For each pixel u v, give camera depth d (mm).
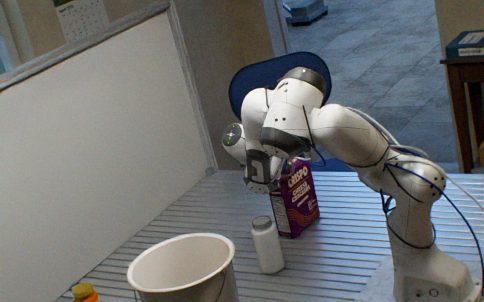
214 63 4496
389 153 1928
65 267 2549
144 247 2716
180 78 3054
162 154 2962
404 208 1897
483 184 2572
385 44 7149
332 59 7098
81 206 2609
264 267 2337
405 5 8374
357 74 6506
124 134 2786
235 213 2804
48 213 2488
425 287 1973
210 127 4471
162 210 2961
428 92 5706
